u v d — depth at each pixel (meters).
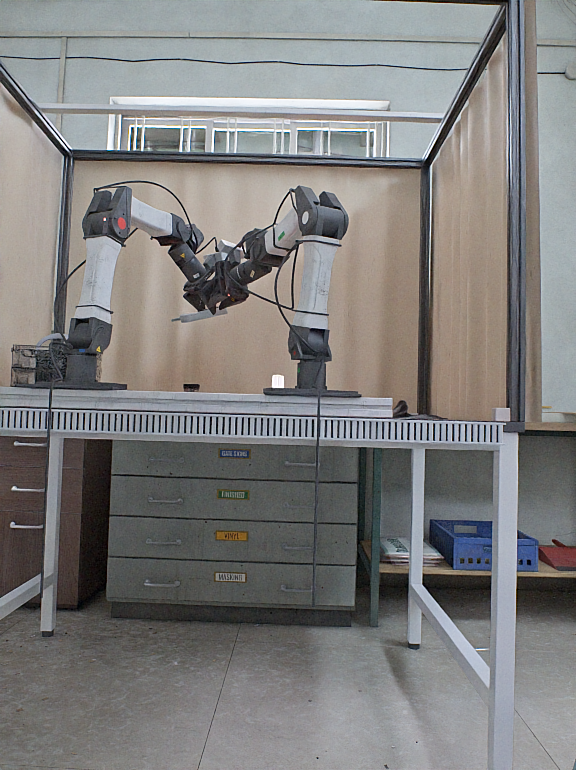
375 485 2.298
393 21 3.028
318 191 2.202
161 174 2.213
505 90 1.424
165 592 2.236
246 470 2.257
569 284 2.933
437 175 2.159
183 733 1.454
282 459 2.257
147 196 2.200
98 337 1.318
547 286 2.934
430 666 1.907
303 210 1.306
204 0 3.053
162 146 4.855
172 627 2.197
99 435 1.236
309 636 2.150
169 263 2.203
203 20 3.047
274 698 1.657
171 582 2.238
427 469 2.894
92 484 2.458
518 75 1.277
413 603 2.057
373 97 3.006
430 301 2.160
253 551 2.239
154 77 3.034
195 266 1.669
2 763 1.293
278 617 2.268
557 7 3.016
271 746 1.408
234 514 2.248
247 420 1.198
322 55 3.024
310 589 2.195
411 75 3.009
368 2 3.036
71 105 1.878
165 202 2.213
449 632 1.586
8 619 2.213
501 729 1.201
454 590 2.800
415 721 1.546
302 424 1.197
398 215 2.206
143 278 2.179
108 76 3.039
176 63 3.036
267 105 3.079
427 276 2.141
